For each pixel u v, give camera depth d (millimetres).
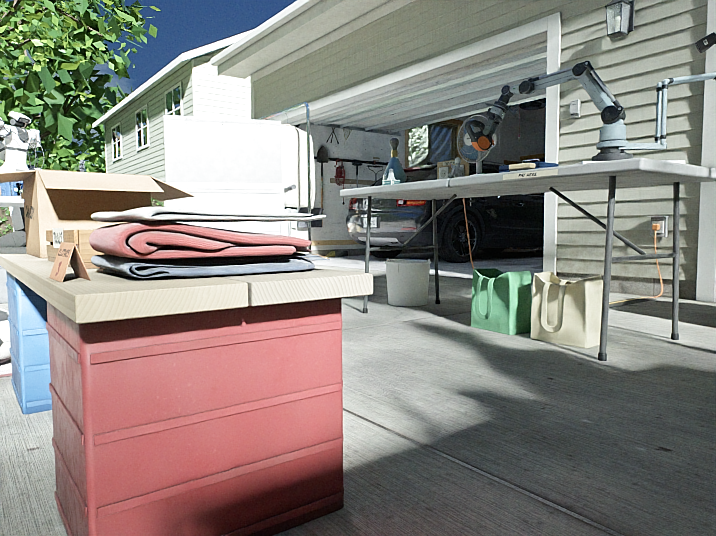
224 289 746
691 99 3655
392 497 1015
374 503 993
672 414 1451
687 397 1594
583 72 2307
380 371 1909
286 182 4470
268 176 2928
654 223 3836
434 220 3525
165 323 765
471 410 1495
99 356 712
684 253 3735
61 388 861
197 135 2805
